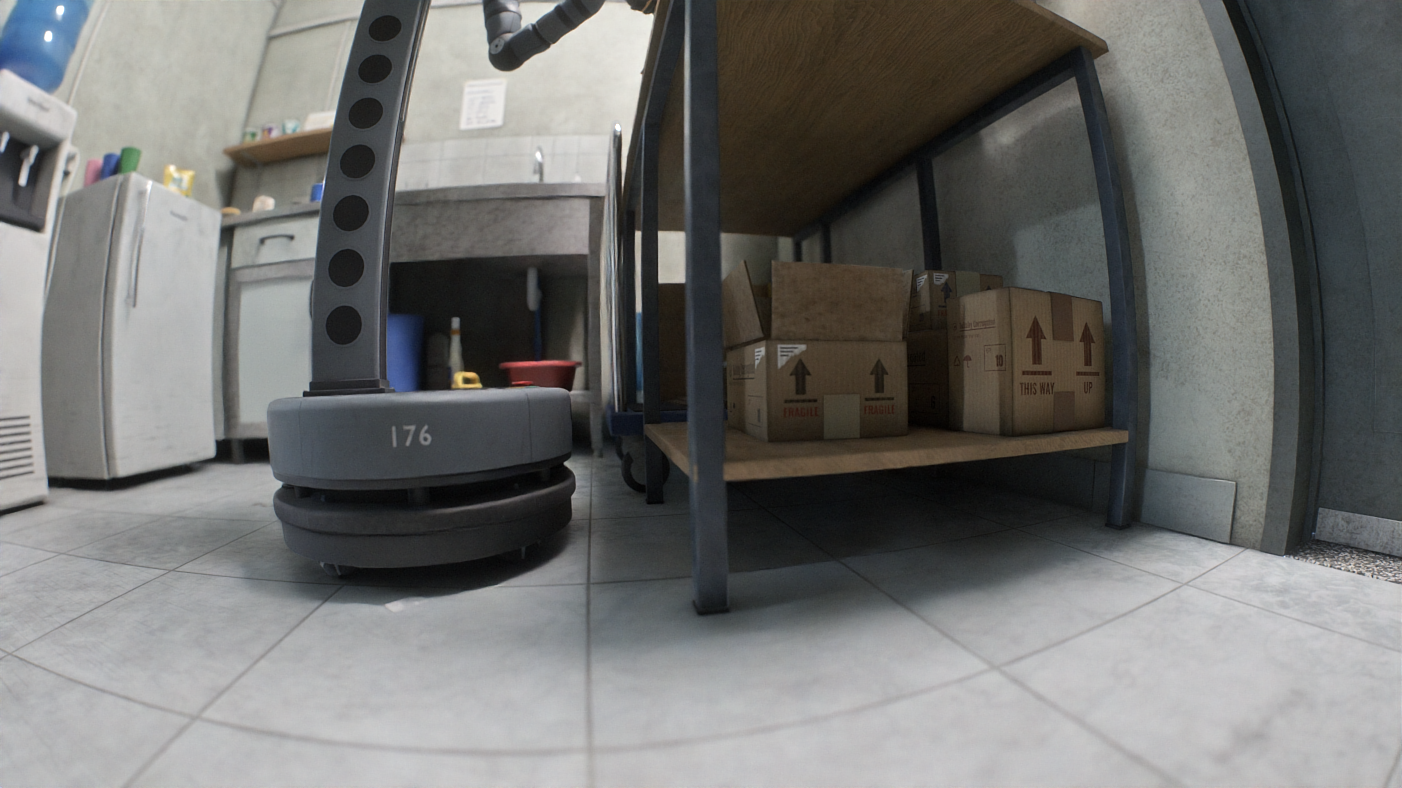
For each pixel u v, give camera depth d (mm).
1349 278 354
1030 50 645
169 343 971
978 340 662
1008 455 567
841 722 306
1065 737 247
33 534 377
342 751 232
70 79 544
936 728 286
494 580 564
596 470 1369
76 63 542
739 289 671
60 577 300
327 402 461
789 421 636
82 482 792
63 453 681
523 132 1984
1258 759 160
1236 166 443
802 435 640
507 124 1964
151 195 807
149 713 188
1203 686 249
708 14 461
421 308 1929
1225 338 506
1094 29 614
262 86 1628
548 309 2056
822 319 635
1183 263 562
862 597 516
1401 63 180
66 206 634
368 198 569
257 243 1270
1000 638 393
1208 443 541
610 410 1138
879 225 1431
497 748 269
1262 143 391
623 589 556
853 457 517
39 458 522
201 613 352
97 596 301
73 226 653
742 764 269
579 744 284
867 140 1074
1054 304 624
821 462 509
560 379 1671
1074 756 228
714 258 476
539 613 483
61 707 136
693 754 279
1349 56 255
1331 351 396
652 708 330
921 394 823
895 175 1203
